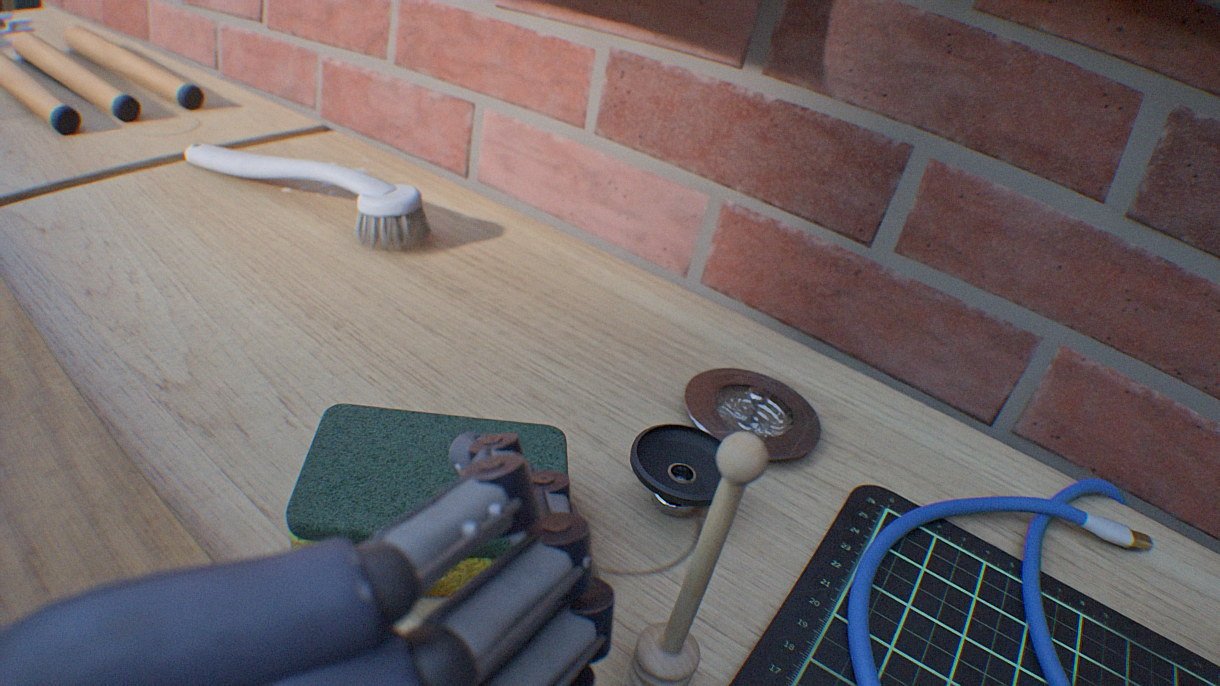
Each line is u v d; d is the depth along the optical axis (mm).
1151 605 277
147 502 216
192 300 354
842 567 272
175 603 93
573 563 151
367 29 598
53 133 526
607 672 219
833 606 254
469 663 116
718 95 433
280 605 97
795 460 333
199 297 358
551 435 269
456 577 225
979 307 386
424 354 353
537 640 147
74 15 1033
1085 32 302
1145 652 248
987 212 365
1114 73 302
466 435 174
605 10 456
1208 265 303
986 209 365
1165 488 347
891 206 397
